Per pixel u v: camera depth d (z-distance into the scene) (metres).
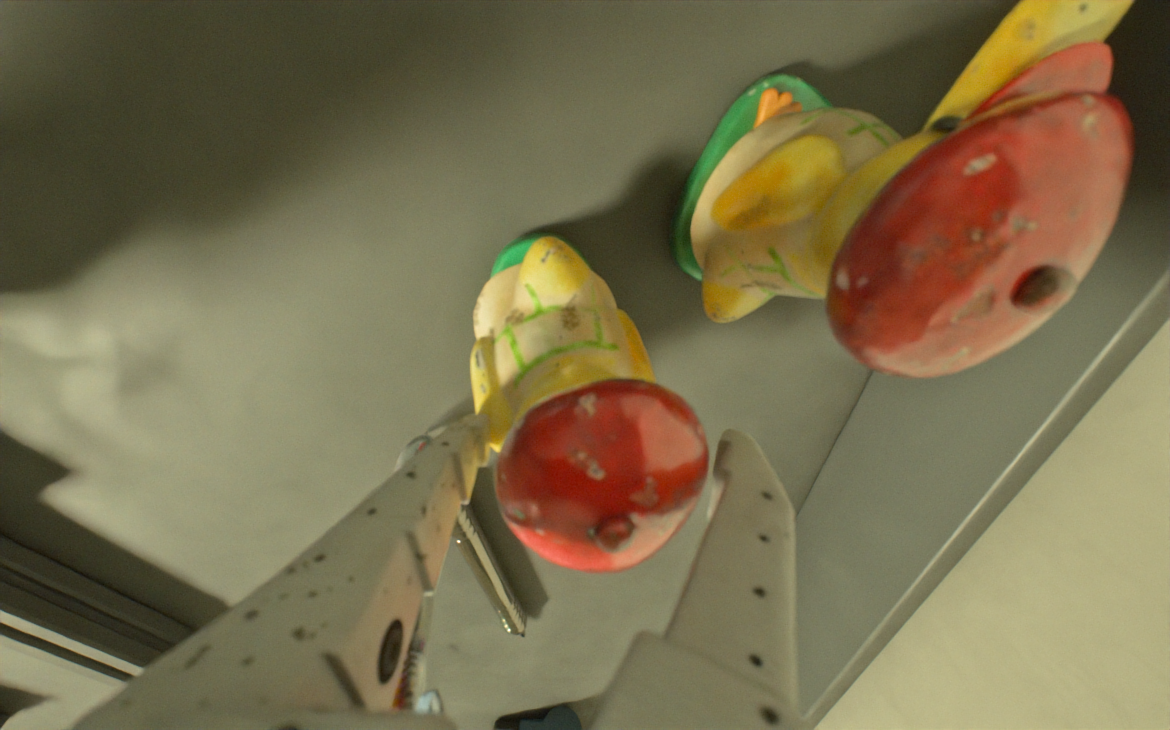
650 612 0.260
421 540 0.072
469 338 0.148
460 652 0.246
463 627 0.234
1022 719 0.150
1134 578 0.124
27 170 0.105
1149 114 0.110
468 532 0.179
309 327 0.136
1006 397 0.140
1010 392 0.139
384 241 0.127
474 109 0.114
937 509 0.161
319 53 0.103
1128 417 0.125
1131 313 0.113
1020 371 0.136
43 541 0.160
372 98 0.109
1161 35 0.108
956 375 0.155
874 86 0.129
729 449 0.087
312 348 0.140
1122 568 0.126
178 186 0.112
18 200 0.107
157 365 0.134
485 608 0.229
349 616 0.056
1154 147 0.109
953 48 0.127
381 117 0.112
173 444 0.149
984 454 0.146
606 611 0.251
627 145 0.125
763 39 0.118
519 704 0.292
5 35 0.093
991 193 0.060
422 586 0.077
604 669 0.287
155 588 0.181
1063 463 0.139
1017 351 0.137
